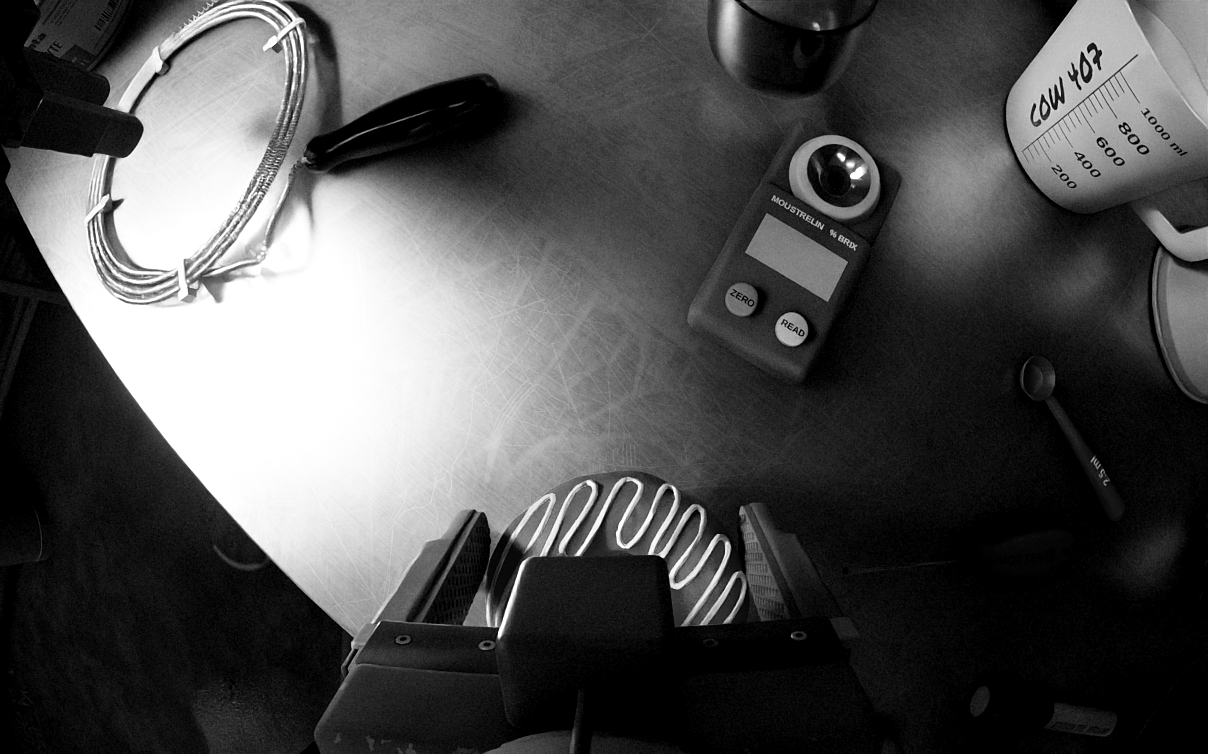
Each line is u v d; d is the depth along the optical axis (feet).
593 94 1.064
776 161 0.972
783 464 1.017
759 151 1.043
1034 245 1.008
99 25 1.060
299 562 1.053
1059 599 0.972
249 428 1.070
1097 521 0.975
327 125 1.092
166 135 1.122
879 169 0.957
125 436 4.203
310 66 1.103
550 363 1.045
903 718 0.980
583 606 0.373
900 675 0.986
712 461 1.023
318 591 1.048
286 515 1.058
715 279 0.941
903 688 0.984
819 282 0.928
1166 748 0.902
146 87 1.138
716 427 1.026
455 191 1.068
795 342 0.914
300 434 1.063
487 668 0.416
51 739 4.164
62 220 1.138
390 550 1.044
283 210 1.033
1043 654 0.968
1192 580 0.946
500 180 1.064
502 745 0.332
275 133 1.026
